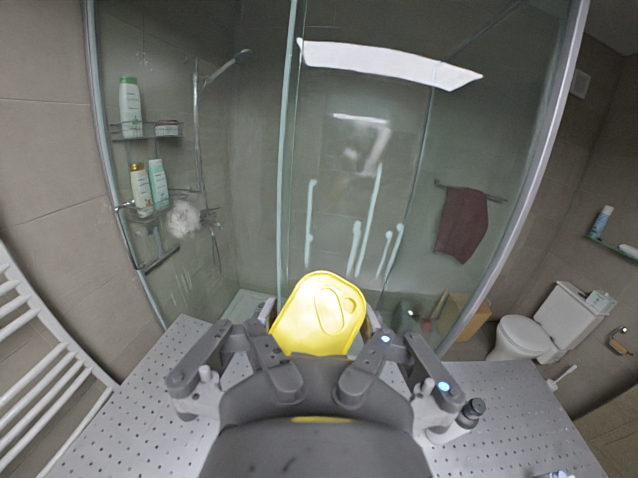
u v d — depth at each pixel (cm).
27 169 25.2
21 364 23.8
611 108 66.2
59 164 32.5
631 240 60.7
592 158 84.3
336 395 7.1
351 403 6.6
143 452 20.4
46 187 30.3
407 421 5.9
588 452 18.3
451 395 6.7
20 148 22.8
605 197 76.8
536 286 130.8
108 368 49.9
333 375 8.4
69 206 37.3
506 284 145.0
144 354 68.8
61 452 24.0
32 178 26.7
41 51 20.4
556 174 98.2
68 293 38.3
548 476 15.4
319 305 14.8
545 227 116.7
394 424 5.7
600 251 79.2
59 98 27.8
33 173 26.7
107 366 49.7
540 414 28.1
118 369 54.2
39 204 29.2
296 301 14.7
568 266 102.6
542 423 26.2
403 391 39.0
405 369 10.8
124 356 57.9
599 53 56.1
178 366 7.2
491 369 41.6
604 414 45.5
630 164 60.2
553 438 22.8
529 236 122.6
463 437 27.6
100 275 49.6
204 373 7.3
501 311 159.4
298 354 9.8
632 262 59.2
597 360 67.4
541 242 122.7
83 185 40.6
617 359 56.8
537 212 113.2
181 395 6.1
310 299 14.8
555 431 23.9
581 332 76.3
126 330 60.2
